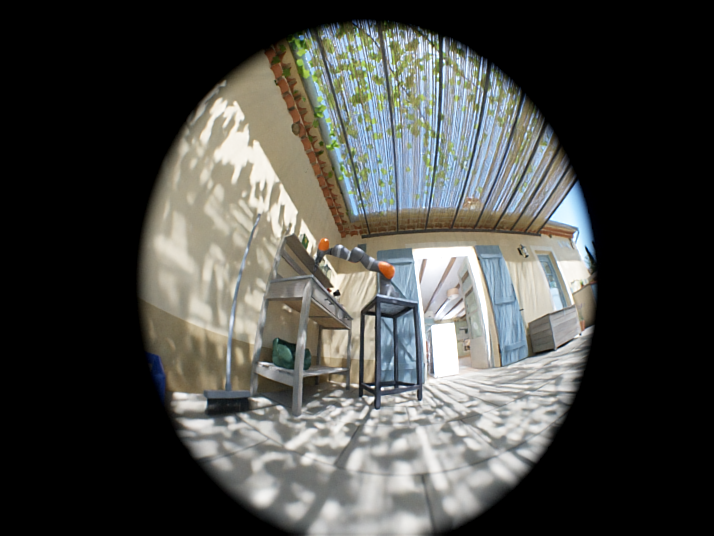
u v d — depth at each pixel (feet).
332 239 8.823
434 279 14.660
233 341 2.320
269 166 3.324
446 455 1.015
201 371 1.398
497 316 6.034
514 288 6.415
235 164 2.124
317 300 3.538
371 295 8.330
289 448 1.133
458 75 2.044
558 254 5.907
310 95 3.275
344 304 8.439
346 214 8.876
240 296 2.673
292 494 0.499
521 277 6.498
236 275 2.578
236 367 2.252
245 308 2.797
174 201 0.926
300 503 0.438
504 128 2.886
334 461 1.086
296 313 4.958
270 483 0.522
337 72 2.443
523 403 1.305
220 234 2.088
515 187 5.070
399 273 8.328
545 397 1.008
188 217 1.281
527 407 1.124
